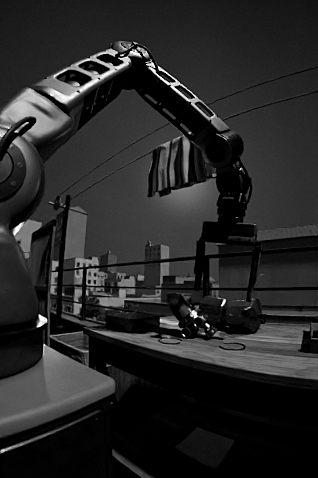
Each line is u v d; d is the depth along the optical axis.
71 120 0.216
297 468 0.320
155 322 0.623
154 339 0.469
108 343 0.516
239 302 0.540
